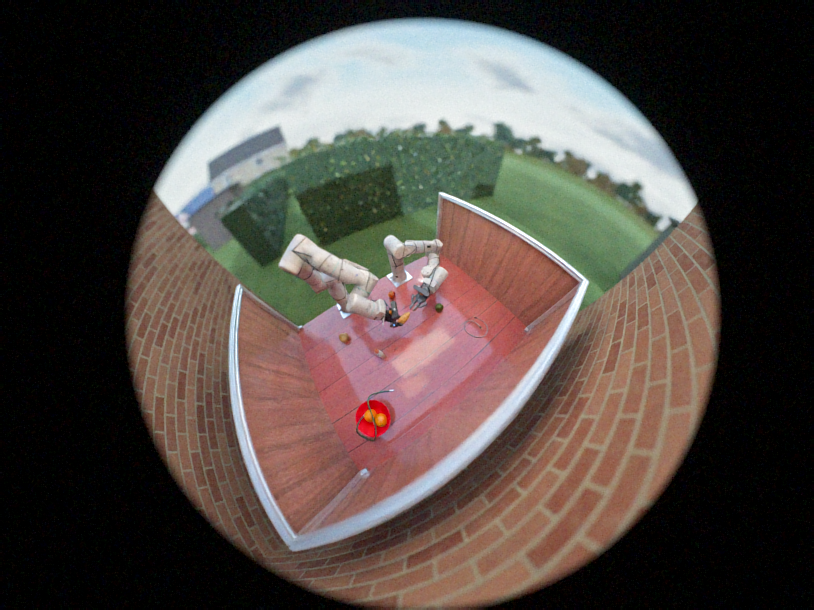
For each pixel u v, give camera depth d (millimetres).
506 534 144
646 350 225
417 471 380
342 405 885
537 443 371
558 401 474
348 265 692
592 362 463
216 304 782
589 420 273
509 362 832
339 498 395
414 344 1115
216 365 608
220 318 792
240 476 340
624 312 447
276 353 725
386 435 805
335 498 380
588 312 876
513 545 109
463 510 285
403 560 154
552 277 784
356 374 996
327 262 613
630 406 180
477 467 469
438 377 995
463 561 115
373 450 753
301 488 315
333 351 1076
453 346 1106
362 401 906
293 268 536
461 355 1071
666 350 151
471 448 305
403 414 874
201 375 456
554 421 399
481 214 923
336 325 1189
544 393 615
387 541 242
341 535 164
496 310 1265
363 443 771
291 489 280
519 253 895
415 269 1508
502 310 1265
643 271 424
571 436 284
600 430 215
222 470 268
